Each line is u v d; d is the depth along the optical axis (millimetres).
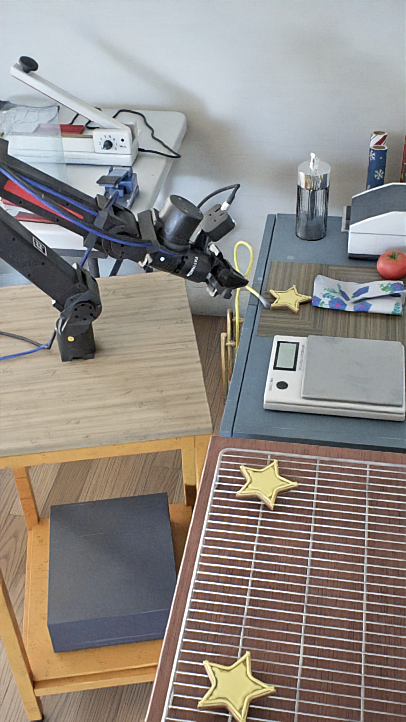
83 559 1750
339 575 968
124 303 1517
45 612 1771
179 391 1323
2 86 2441
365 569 951
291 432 1238
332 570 951
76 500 2209
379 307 1447
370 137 2264
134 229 1259
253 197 2527
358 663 860
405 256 1514
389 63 2210
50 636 1658
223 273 1349
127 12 2244
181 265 1331
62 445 1247
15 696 1787
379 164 2192
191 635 914
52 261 1278
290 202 2517
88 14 2265
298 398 1254
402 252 1520
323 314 1461
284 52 2239
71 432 1260
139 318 1479
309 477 1061
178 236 1280
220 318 2813
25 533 2129
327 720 835
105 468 2295
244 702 823
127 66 2338
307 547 1000
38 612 1772
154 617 1659
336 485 1075
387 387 1254
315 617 926
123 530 1806
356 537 984
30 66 1965
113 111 2341
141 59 2318
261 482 1045
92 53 2332
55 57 2357
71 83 2398
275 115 2353
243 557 992
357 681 866
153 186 1988
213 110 2376
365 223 1536
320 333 1419
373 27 2160
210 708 827
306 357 1317
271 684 845
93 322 1475
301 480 1084
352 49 2204
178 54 2292
